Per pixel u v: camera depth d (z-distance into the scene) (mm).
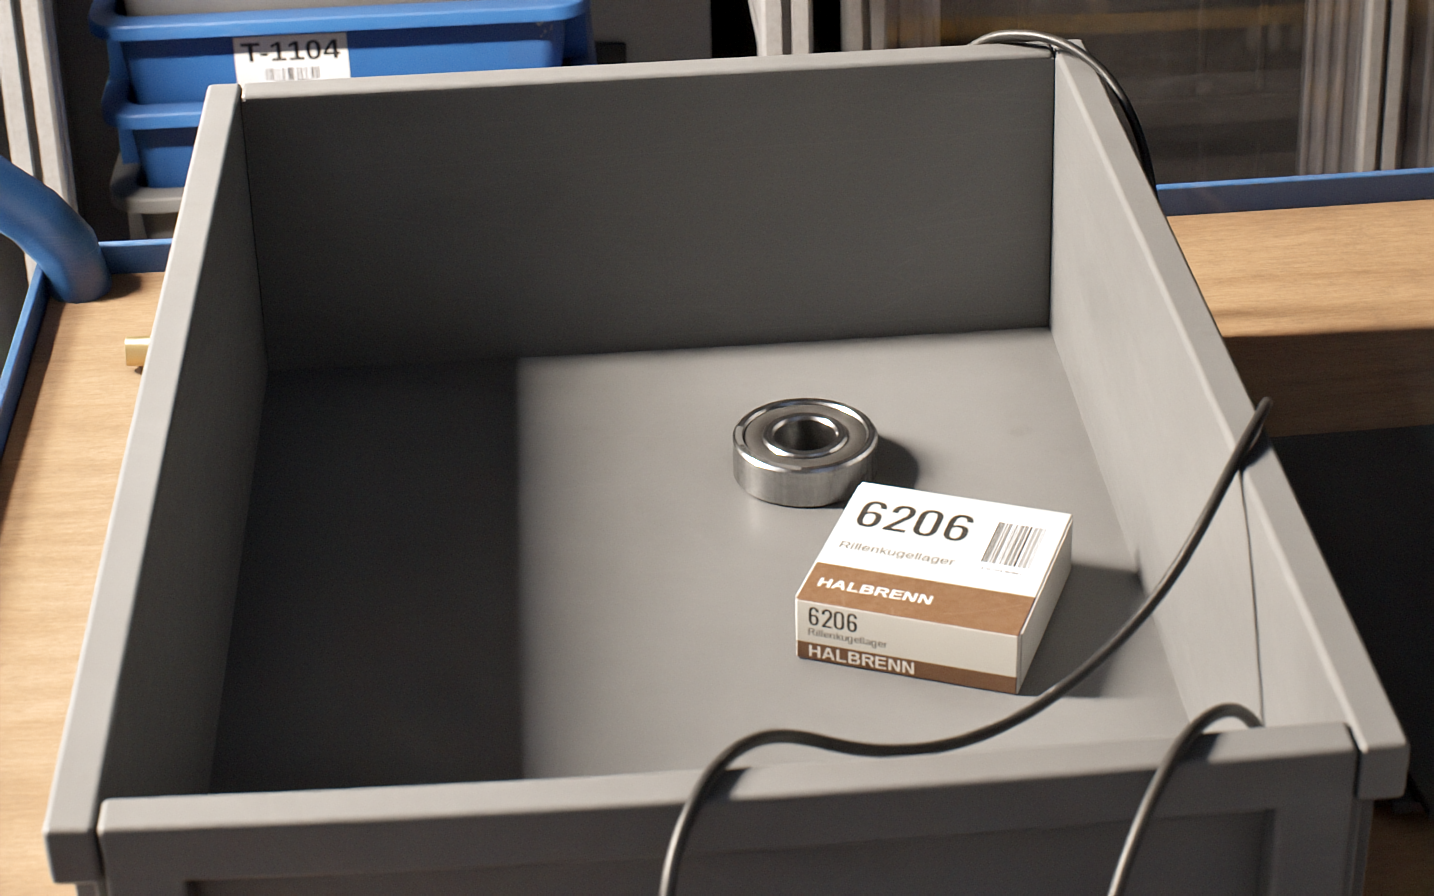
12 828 781
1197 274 1068
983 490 908
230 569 856
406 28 2252
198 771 758
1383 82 2709
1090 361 927
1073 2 2740
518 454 938
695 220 982
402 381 985
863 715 800
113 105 2262
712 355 996
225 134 926
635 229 982
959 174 982
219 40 2248
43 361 1032
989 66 967
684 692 813
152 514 714
